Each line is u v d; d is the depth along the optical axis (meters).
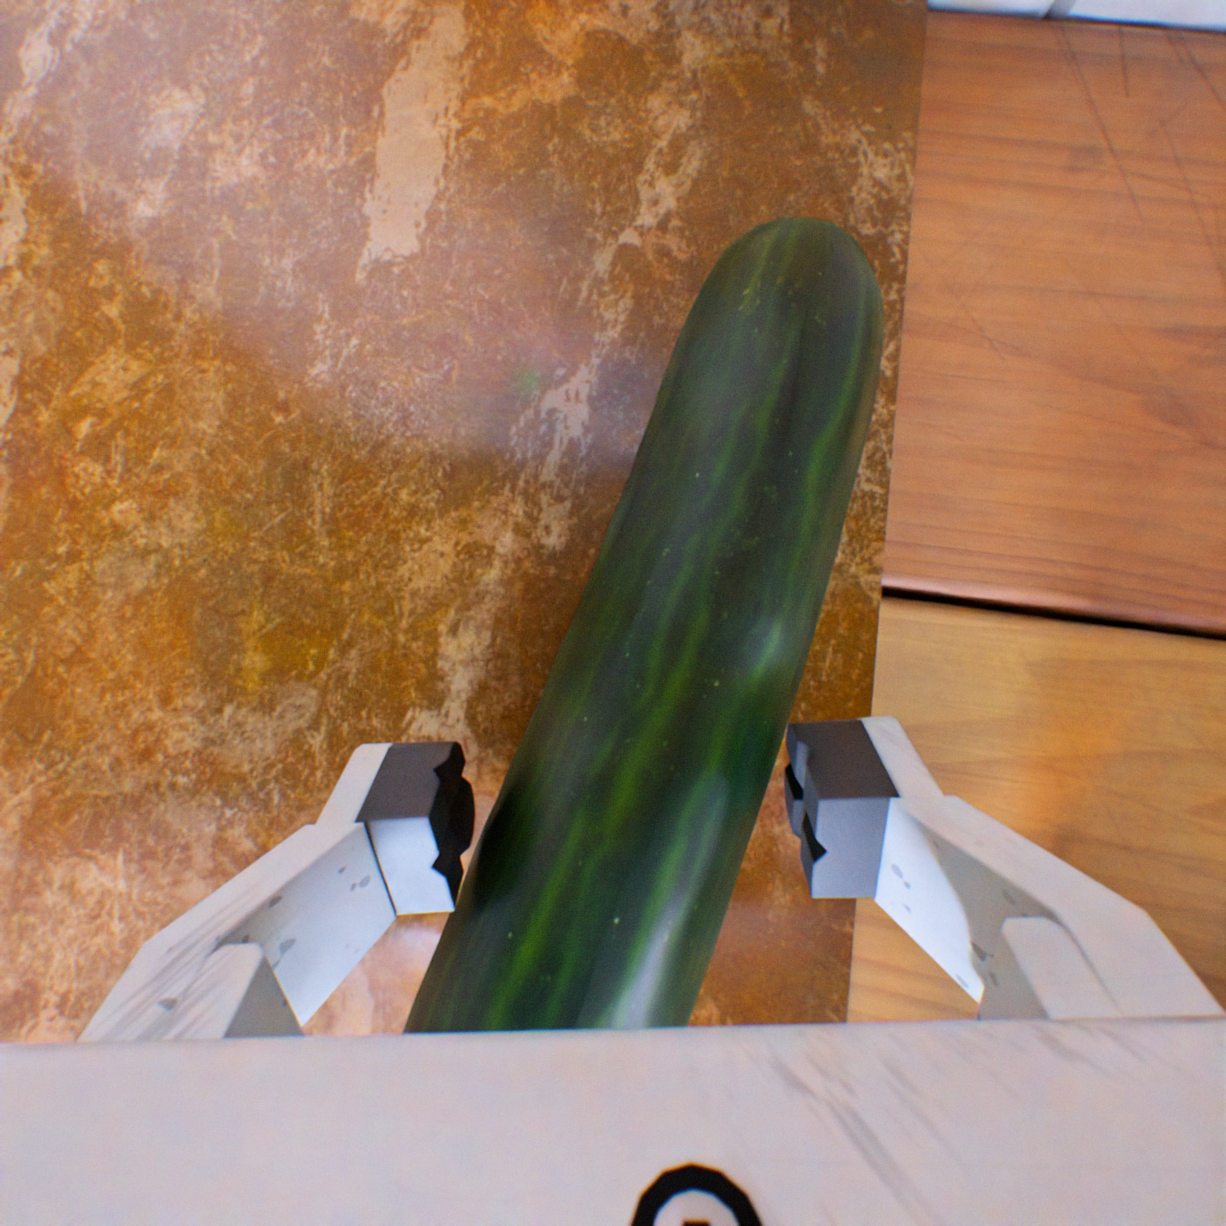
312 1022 0.115
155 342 0.137
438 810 0.087
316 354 0.135
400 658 0.125
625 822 0.082
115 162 0.144
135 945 0.118
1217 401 0.127
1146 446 0.126
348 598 0.127
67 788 0.123
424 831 0.084
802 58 0.142
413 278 0.137
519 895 0.083
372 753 0.095
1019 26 0.142
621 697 0.087
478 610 0.125
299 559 0.128
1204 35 0.140
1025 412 0.128
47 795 0.123
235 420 0.134
